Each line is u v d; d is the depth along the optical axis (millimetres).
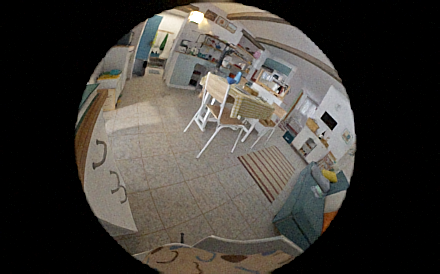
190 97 2381
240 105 1005
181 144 1278
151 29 1973
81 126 125
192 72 2386
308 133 2501
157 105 1643
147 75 2553
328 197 867
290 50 1892
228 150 1564
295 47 1721
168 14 2059
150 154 995
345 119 1673
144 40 2165
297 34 1138
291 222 722
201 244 228
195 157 1230
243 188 1178
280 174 1674
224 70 2712
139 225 517
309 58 1577
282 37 1662
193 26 1705
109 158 371
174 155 1125
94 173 180
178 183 924
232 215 888
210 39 2069
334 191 1018
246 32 2301
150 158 965
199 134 1552
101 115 274
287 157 2318
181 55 1913
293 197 1083
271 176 1533
